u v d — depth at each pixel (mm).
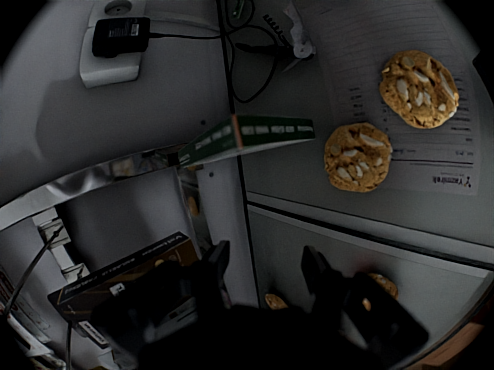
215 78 238
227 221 308
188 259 145
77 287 69
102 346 62
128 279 99
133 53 115
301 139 126
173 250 133
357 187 119
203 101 235
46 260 92
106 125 147
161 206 219
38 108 66
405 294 100
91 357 104
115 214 173
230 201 306
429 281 77
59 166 109
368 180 108
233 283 347
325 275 75
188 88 212
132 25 81
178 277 76
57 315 84
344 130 113
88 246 145
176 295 77
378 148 95
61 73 76
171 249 132
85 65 81
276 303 277
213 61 227
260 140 95
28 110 54
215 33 212
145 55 152
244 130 87
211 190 275
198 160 130
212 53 221
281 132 108
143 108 176
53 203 93
